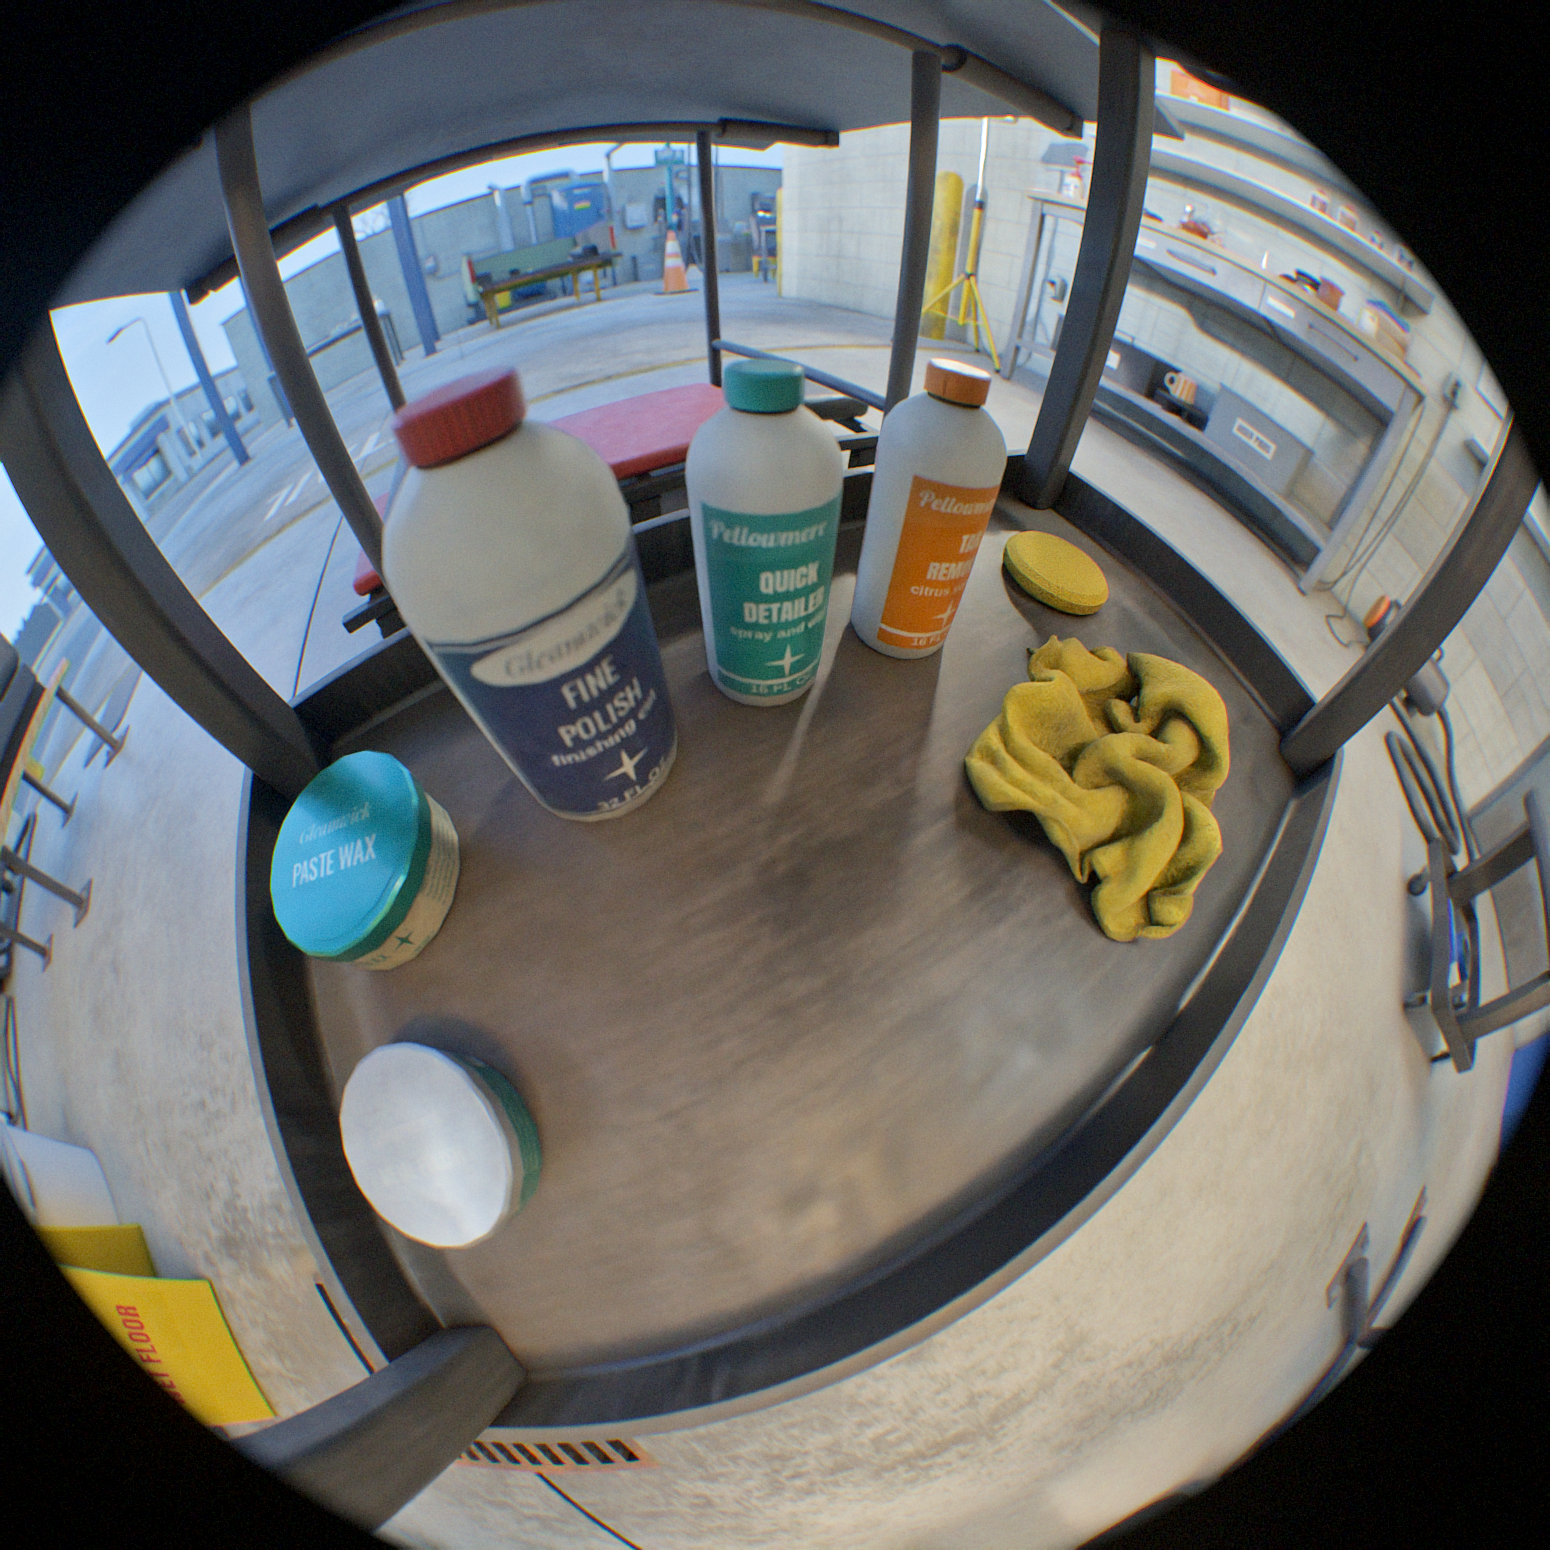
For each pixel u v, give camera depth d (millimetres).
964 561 231
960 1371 173
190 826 450
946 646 307
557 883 231
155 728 578
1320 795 195
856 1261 139
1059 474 377
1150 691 233
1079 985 196
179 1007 307
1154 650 314
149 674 118
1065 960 203
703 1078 186
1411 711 515
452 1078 148
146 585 95
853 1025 196
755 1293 132
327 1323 139
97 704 712
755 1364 95
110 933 328
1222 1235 179
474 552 110
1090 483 370
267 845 207
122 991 284
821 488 168
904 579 245
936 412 172
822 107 287
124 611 88
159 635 113
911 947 213
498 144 249
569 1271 134
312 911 169
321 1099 154
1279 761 257
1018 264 1204
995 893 224
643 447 631
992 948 210
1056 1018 189
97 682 811
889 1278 128
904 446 187
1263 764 256
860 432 755
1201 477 1097
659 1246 144
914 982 205
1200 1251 179
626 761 211
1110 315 213
